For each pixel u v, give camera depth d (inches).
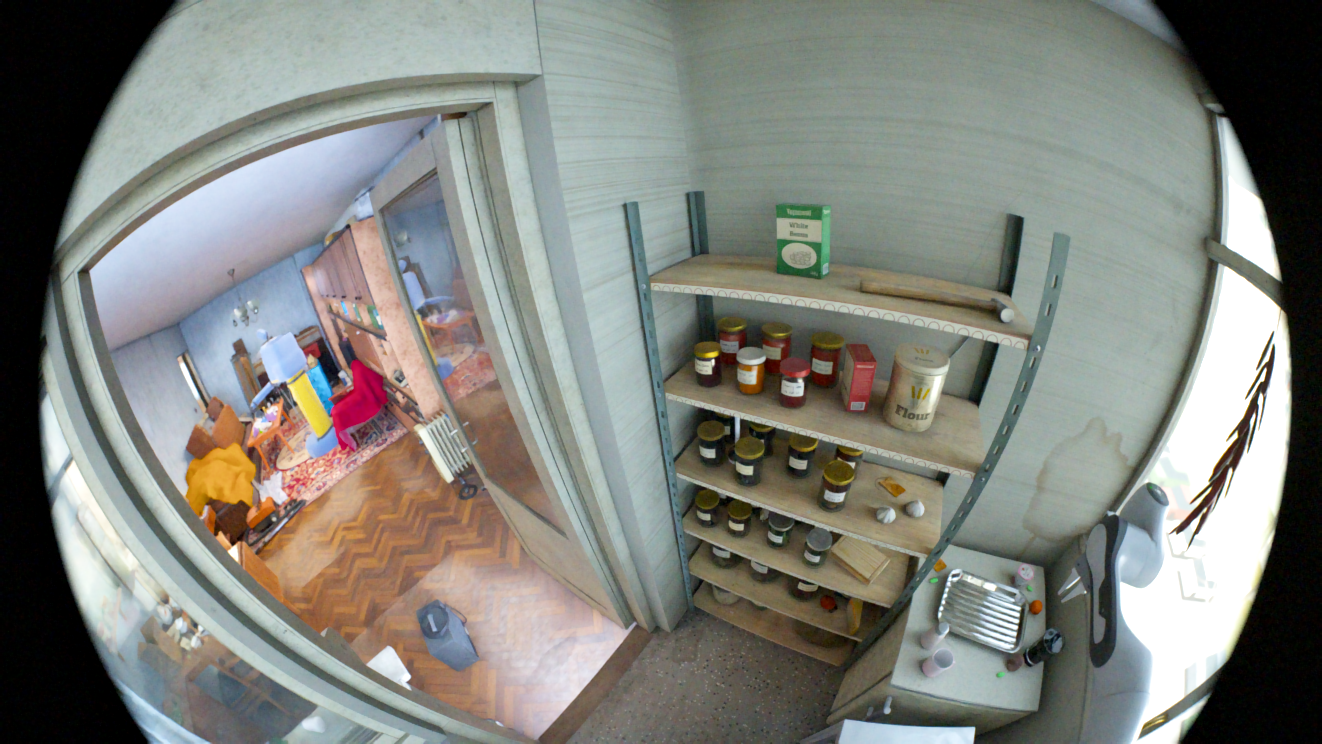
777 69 25.97
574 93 22.46
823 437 30.99
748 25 24.34
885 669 30.87
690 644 62.84
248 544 78.00
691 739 46.07
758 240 37.29
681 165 35.89
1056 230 18.63
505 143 22.61
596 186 27.30
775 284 28.76
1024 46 11.35
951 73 17.56
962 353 29.96
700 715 49.96
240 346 151.96
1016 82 14.14
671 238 37.56
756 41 25.10
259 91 6.22
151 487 5.95
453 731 26.64
